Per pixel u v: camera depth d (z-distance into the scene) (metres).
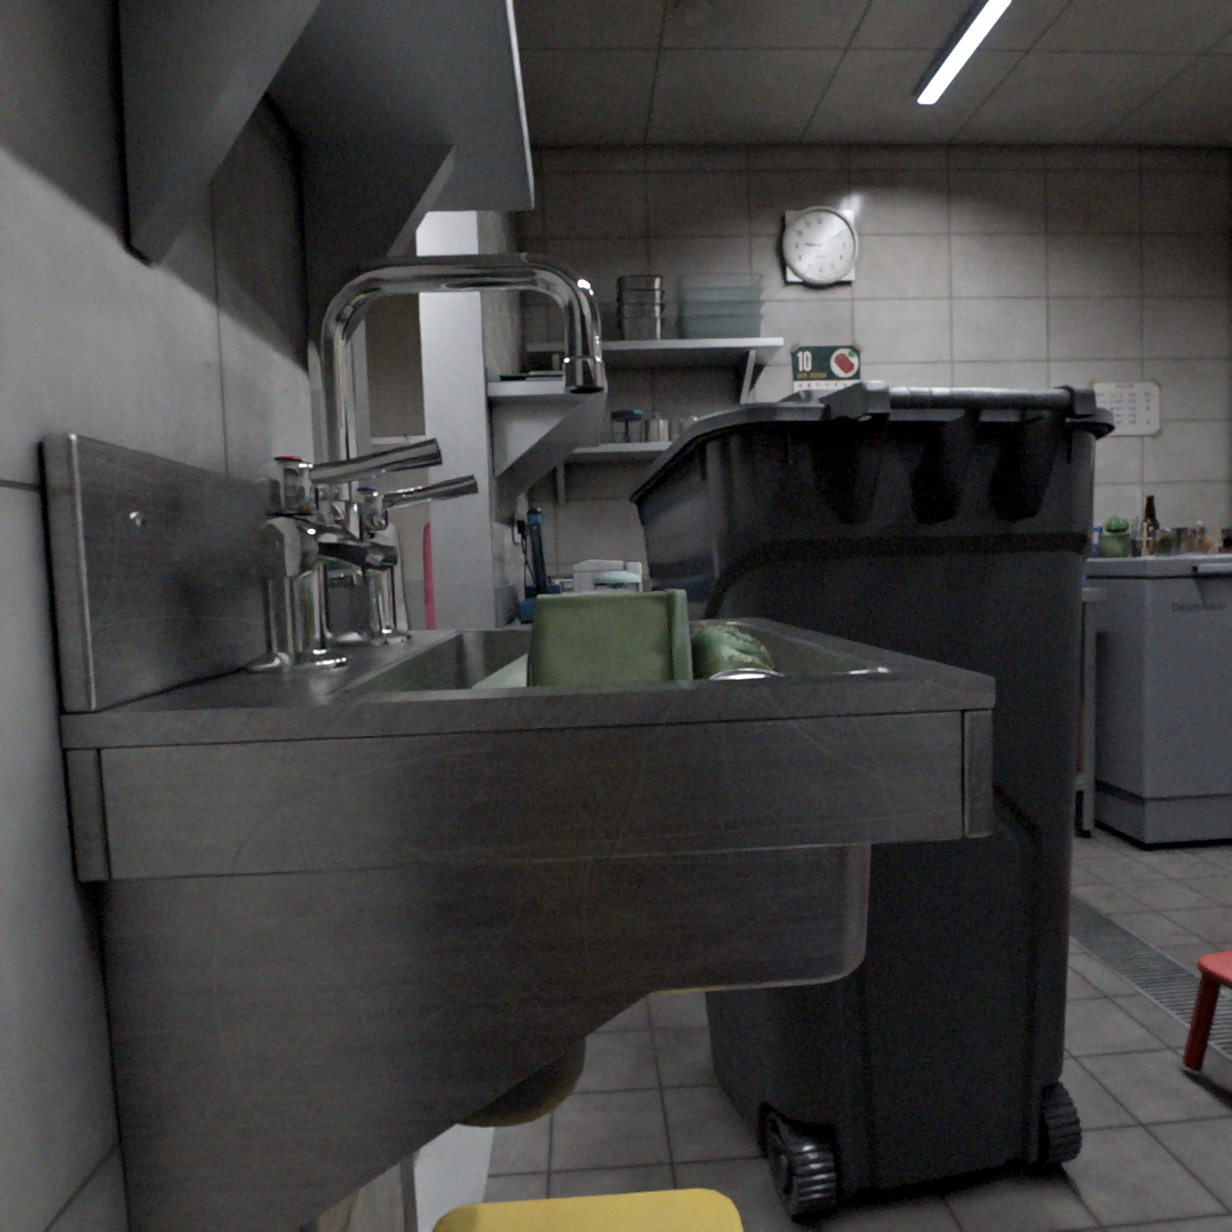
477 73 0.495
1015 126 3.073
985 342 3.260
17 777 0.267
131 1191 0.315
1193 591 2.555
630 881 0.316
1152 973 1.857
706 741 0.301
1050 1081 1.231
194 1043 0.312
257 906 0.309
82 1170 0.289
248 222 0.481
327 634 0.412
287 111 0.526
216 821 0.295
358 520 0.481
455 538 1.739
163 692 0.343
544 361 3.046
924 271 3.229
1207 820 2.620
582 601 0.437
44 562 0.285
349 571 0.465
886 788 0.306
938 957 1.187
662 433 2.975
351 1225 0.597
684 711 0.300
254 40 0.341
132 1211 0.315
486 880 0.313
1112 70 2.718
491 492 1.811
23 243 0.279
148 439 0.360
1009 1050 1.216
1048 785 1.210
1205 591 2.557
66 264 0.303
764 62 2.637
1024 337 3.267
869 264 3.217
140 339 0.355
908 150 3.194
